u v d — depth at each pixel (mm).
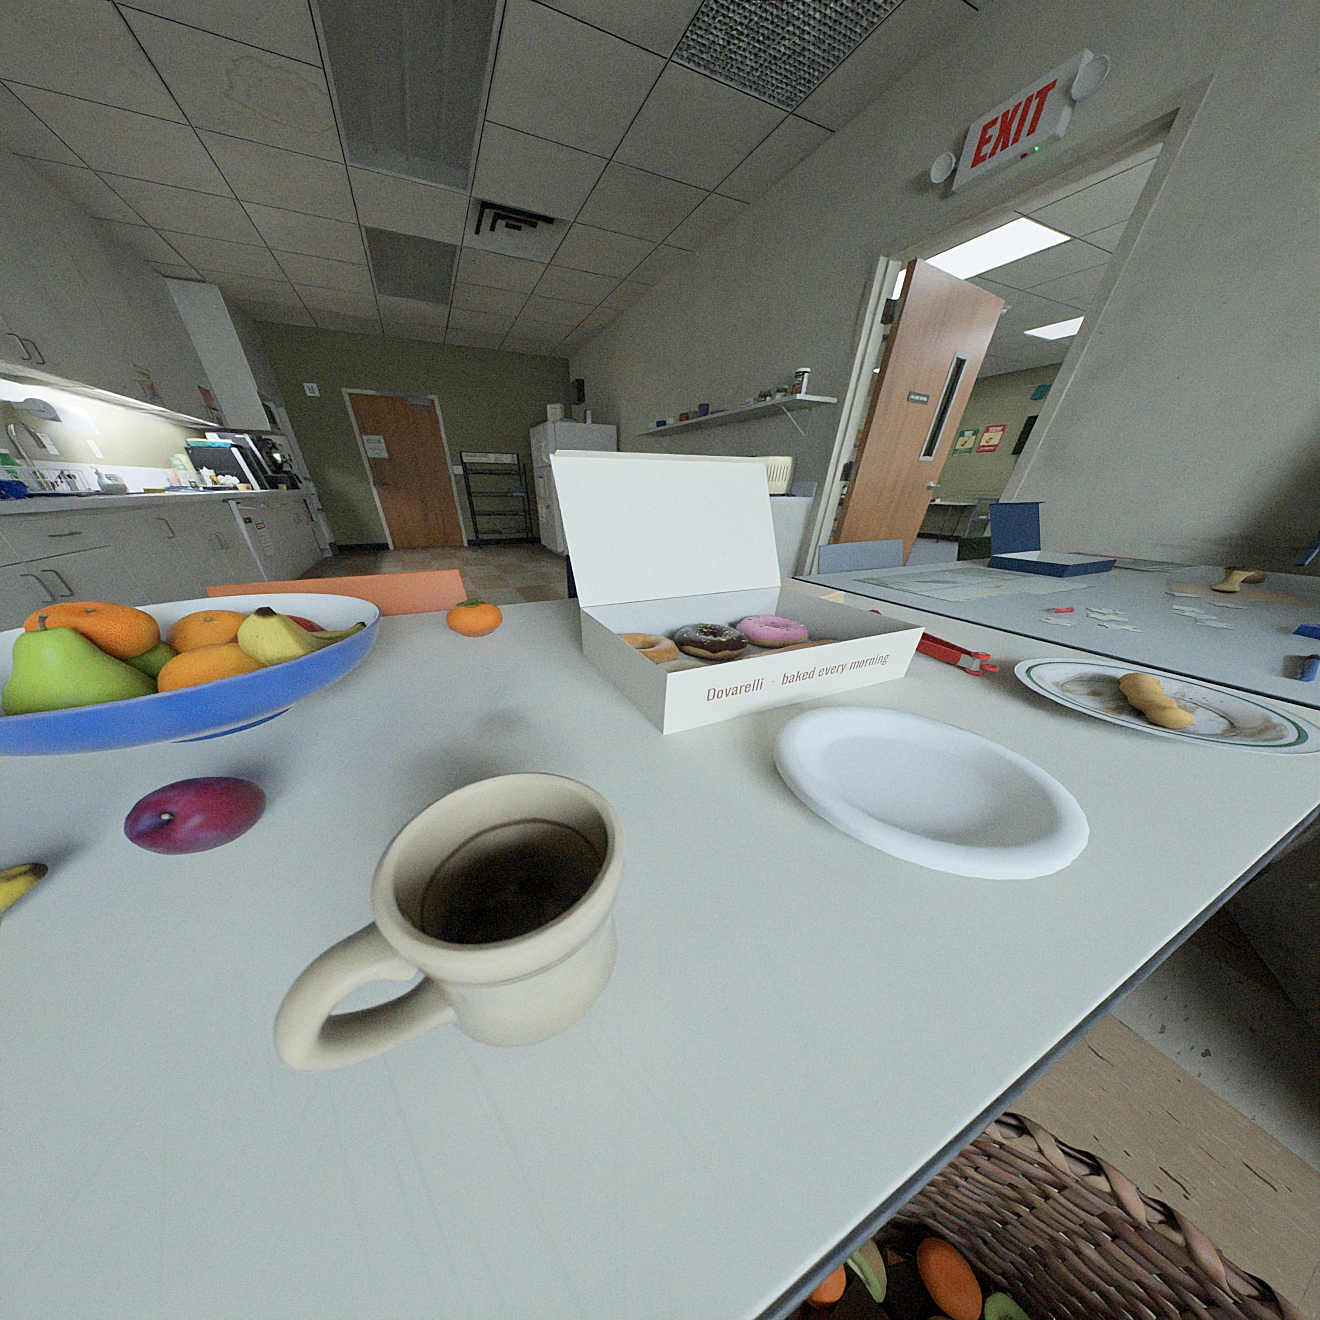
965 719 376
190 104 1811
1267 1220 501
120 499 1703
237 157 2104
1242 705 374
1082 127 1303
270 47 1572
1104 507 1440
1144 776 303
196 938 191
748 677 356
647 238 2767
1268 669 485
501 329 4394
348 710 384
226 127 1927
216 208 2493
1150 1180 529
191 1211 119
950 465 6787
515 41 1546
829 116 1850
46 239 2140
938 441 2602
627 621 521
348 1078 146
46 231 2153
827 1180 125
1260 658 517
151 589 1784
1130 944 191
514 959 112
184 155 2092
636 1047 155
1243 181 1089
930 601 768
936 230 1693
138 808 210
